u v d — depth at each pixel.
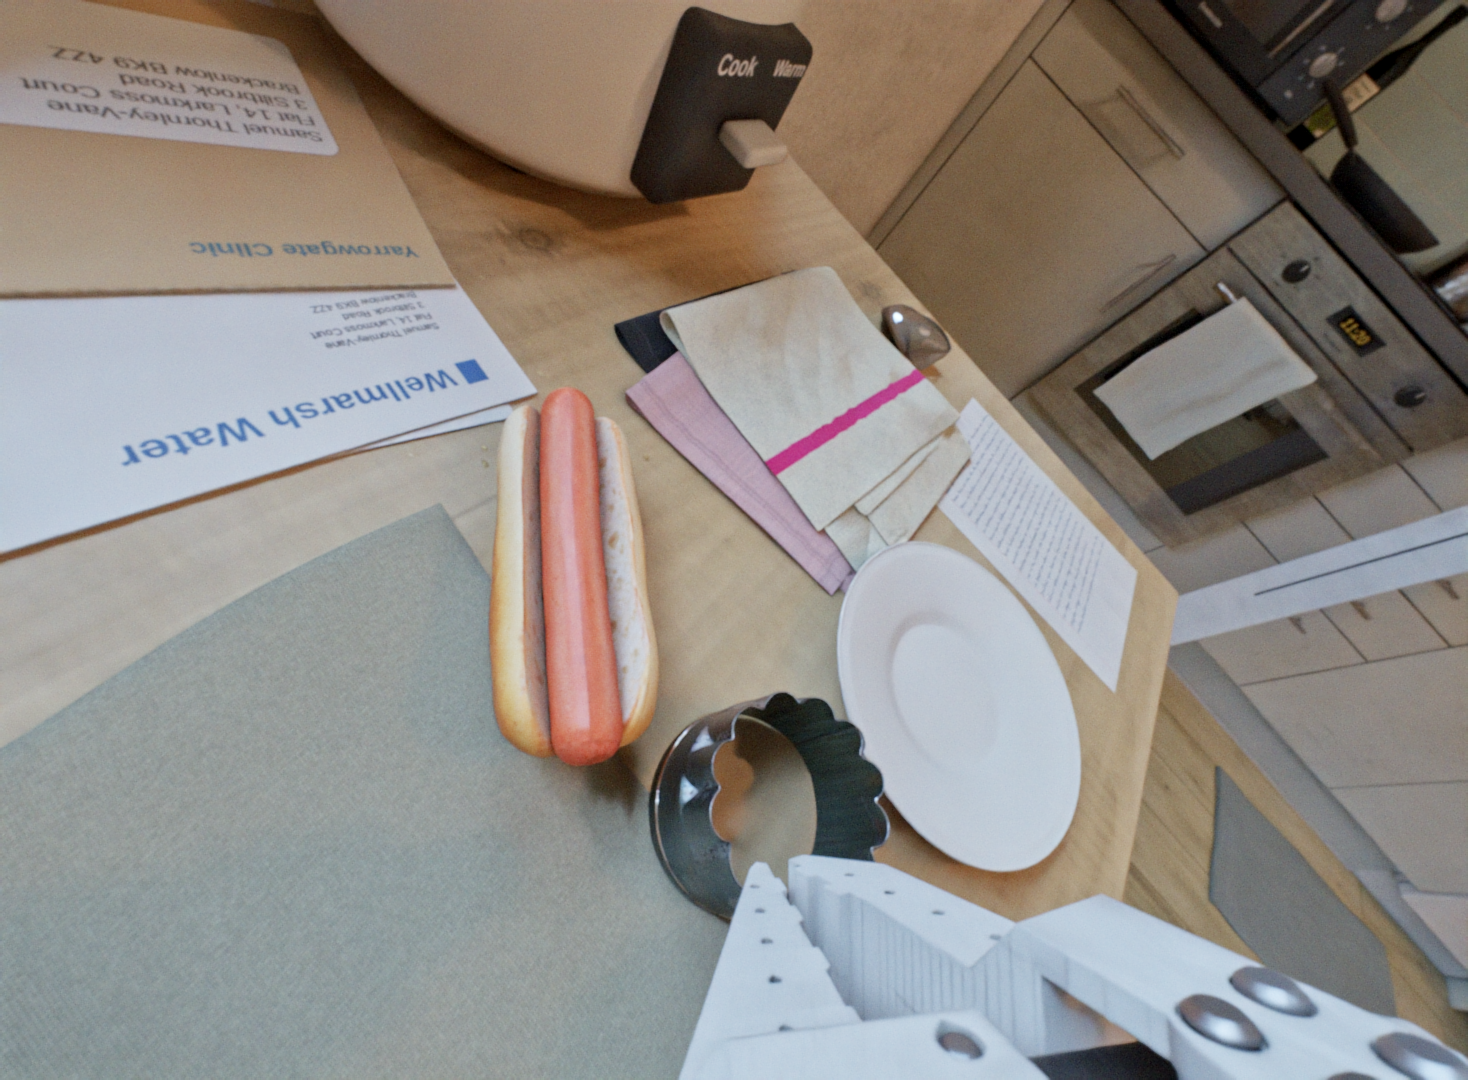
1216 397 1.252
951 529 0.324
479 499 0.199
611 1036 0.150
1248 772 1.758
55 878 0.118
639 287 0.288
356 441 0.186
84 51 0.197
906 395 0.338
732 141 0.252
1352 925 1.643
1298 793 1.760
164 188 0.190
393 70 0.229
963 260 1.515
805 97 0.854
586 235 0.286
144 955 0.119
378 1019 0.132
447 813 0.154
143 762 0.131
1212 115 1.115
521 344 0.237
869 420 0.310
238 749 0.140
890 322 0.364
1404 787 1.514
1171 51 1.080
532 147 0.245
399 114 0.261
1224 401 1.249
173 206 0.188
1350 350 1.135
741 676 0.218
